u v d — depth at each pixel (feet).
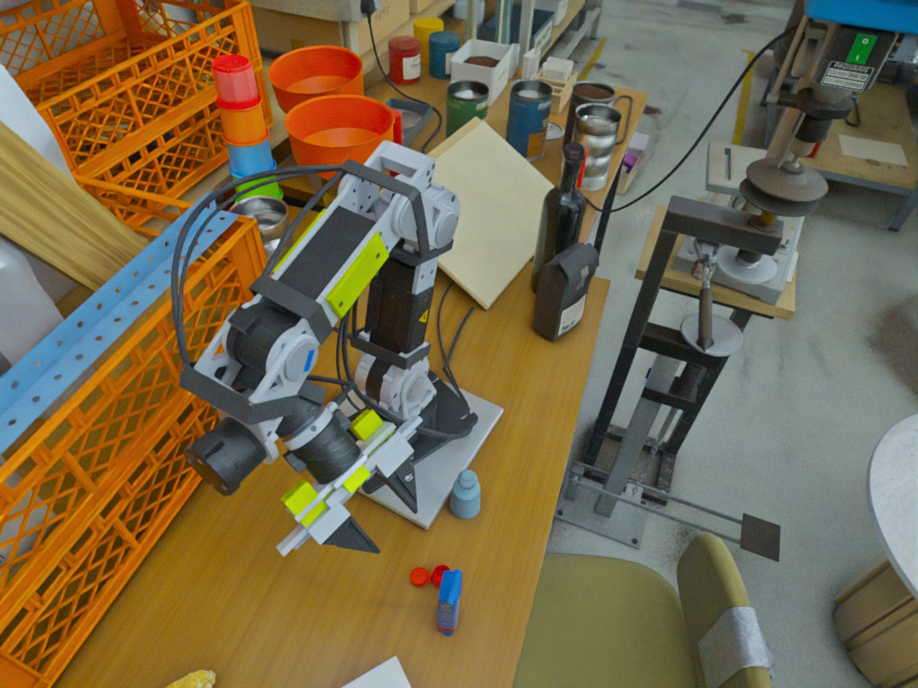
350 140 3.917
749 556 5.251
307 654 2.386
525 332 3.638
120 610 2.480
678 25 13.975
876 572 4.512
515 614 2.513
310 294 1.862
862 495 5.693
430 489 2.855
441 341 3.547
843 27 2.309
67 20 4.853
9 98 2.525
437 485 2.871
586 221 4.435
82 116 4.788
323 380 2.225
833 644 4.774
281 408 1.844
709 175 3.777
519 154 4.499
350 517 2.116
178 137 4.070
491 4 11.098
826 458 5.965
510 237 4.082
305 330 1.826
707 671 3.143
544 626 3.549
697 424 6.204
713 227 3.173
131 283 2.371
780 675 4.610
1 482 1.818
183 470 2.727
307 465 2.076
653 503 5.575
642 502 5.527
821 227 8.643
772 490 5.703
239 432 1.889
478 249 3.909
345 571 2.616
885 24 2.214
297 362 1.804
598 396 6.418
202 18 4.525
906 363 6.872
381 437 2.176
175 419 2.548
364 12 5.153
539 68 12.117
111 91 3.501
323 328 1.892
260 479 2.909
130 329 2.852
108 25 4.733
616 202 8.931
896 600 4.187
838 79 2.420
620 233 8.409
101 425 2.168
